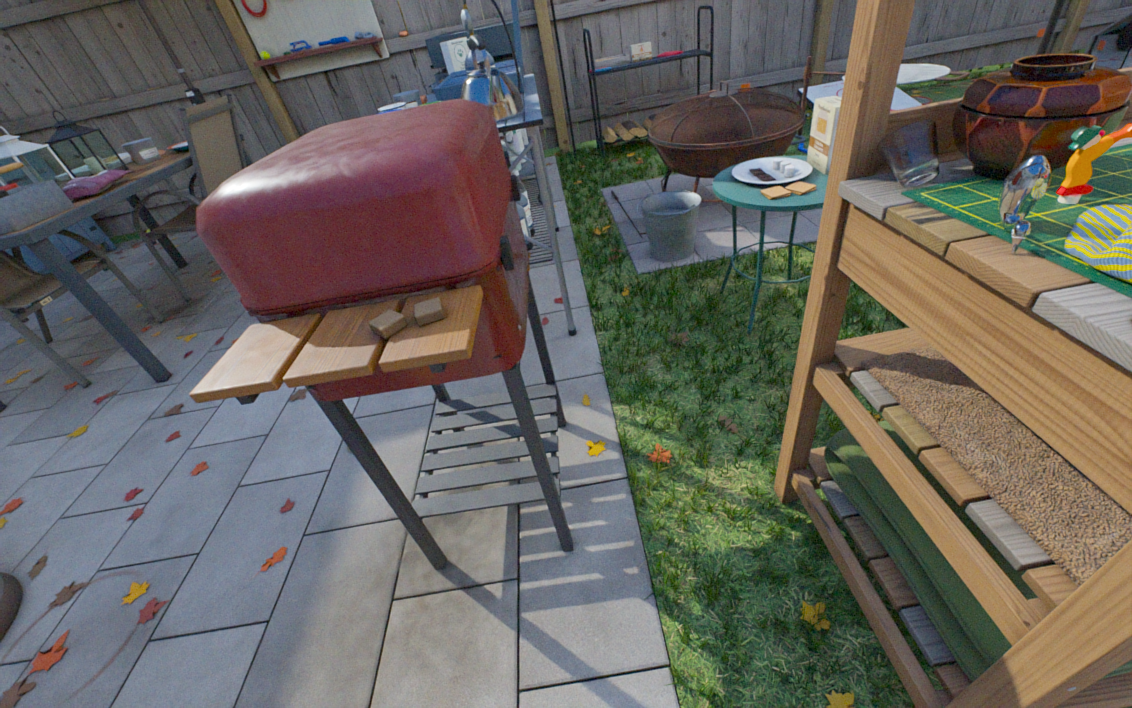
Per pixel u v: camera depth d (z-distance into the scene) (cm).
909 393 71.0
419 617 103.0
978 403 67.5
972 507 57.1
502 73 134.2
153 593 118.3
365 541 120.8
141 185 203.6
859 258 64.8
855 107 58.2
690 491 117.5
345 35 329.2
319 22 323.3
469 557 112.6
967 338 48.9
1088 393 37.7
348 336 56.5
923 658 82.7
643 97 374.1
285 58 321.5
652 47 356.7
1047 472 57.5
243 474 148.0
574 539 111.9
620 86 371.1
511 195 90.7
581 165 346.7
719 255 209.1
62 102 340.7
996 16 364.7
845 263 68.3
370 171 55.2
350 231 57.1
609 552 107.9
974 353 48.3
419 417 155.9
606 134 359.9
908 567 77.0
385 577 111.9
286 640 103.5
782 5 347.8
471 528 118.9
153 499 145.2
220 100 246.2
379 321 55.0
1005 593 50.7
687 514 112.6
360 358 52.2
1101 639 39.1
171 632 109.2
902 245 55.9
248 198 55.7
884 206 55.1
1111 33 200.0
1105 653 39.0
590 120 384.3
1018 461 59.1
